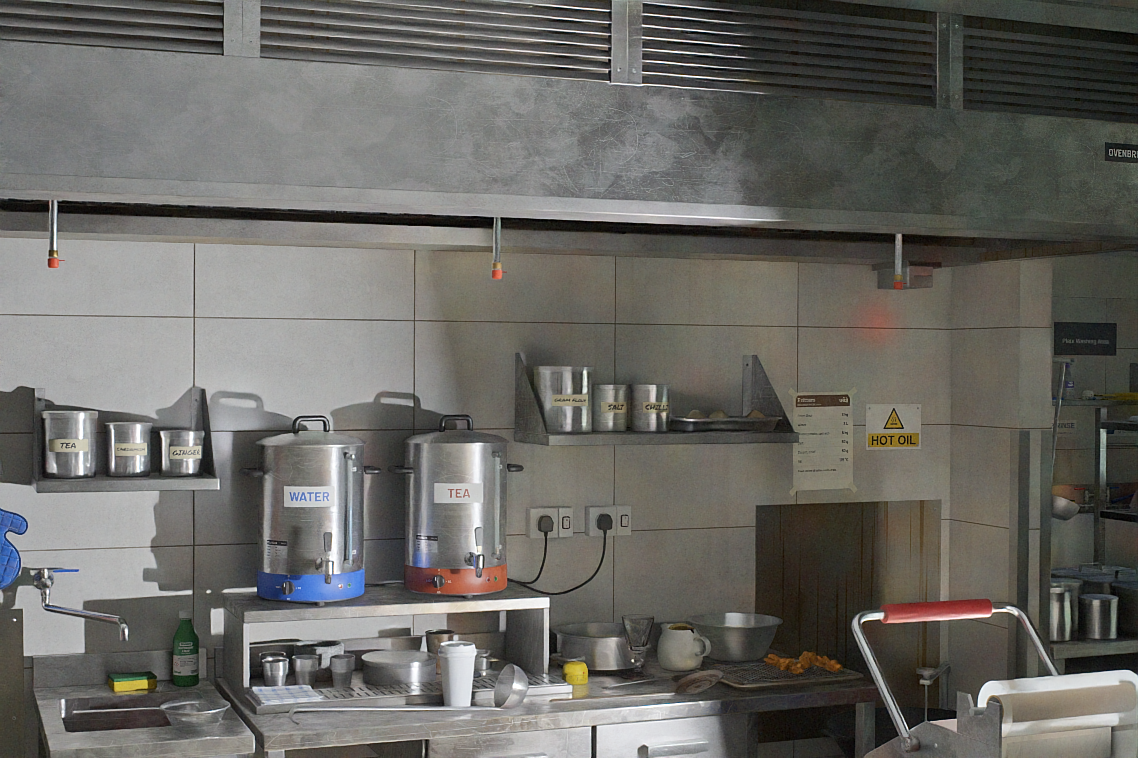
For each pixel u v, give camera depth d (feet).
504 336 14.820
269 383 14.042
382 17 10.888
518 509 14.893
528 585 14.938
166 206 13.117
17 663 13.299
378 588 14.224
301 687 12.869
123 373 13.590
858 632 8.250
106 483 12.790
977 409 16.146
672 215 11.087
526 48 10.711
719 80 11.812
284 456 13.113
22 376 13.293
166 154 9.847
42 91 9.576
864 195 11.637
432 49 10.507
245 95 10.016
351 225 13.490
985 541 16.018
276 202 10.267
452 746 12.257
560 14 10.804
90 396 13.494
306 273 14.146
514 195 10.669
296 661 13.201
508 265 14.824
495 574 13.732
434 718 12.271
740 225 11.774
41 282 13.338
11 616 13.277
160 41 9.881
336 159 10.231
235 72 9.992
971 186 11.971
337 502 13.185
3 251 13.225
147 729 11.804
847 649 16.175
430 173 10.457
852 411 16.162
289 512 13.105
